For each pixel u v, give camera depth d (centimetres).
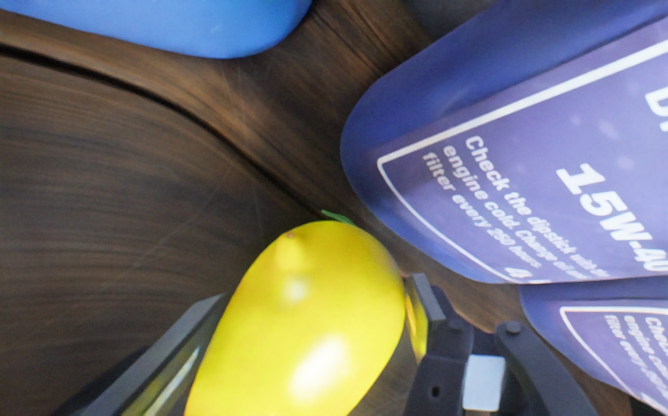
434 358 8.6
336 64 21.8
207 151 14.9
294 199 17.7
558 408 8.3
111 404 9.5
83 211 12.9
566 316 23.5
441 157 14.6
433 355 9.4
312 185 18.0
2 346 12.2
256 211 15.5
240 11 15.3
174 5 13.9
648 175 11.0
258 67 17.9
